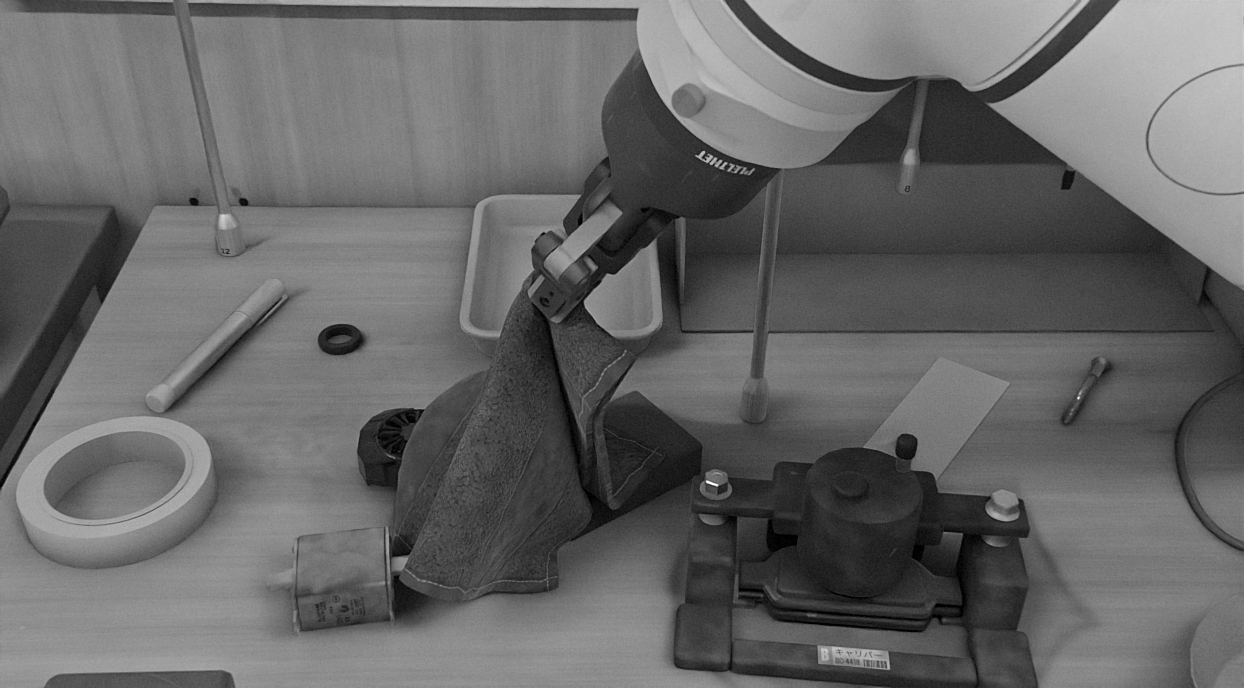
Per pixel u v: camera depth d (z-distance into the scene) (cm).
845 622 70.0
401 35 97.6
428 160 103.8
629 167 51.6
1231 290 91.1
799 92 44.7
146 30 97.2
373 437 77.3
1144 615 71.6
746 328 92.1
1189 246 44.6
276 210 105.0
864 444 82.6
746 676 67.8
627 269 98.1
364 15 96.6
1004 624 69.1
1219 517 77.8
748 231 98.8
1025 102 42.1
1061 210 98.2
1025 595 67.9
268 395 86.0
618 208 53.3
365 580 69.0
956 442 82.8
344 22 96.9
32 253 99.4
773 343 91.2
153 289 95.8
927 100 92.6
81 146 102.8
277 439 82.5
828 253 100.1
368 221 103.8
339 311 93.8
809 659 67.2
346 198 105.8
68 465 78.1
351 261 99.1
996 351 90.7
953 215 98.3
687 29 45.5
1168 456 82.1
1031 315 93.7
